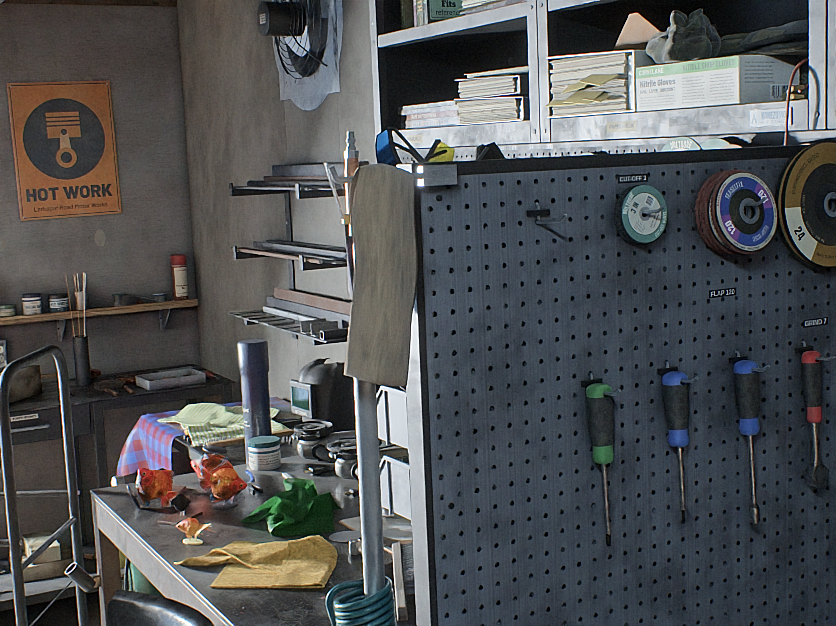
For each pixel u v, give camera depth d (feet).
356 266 4.473
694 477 5.533
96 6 16.566
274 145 14.389
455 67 9.860
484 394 4.946
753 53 6.111
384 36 9.316
